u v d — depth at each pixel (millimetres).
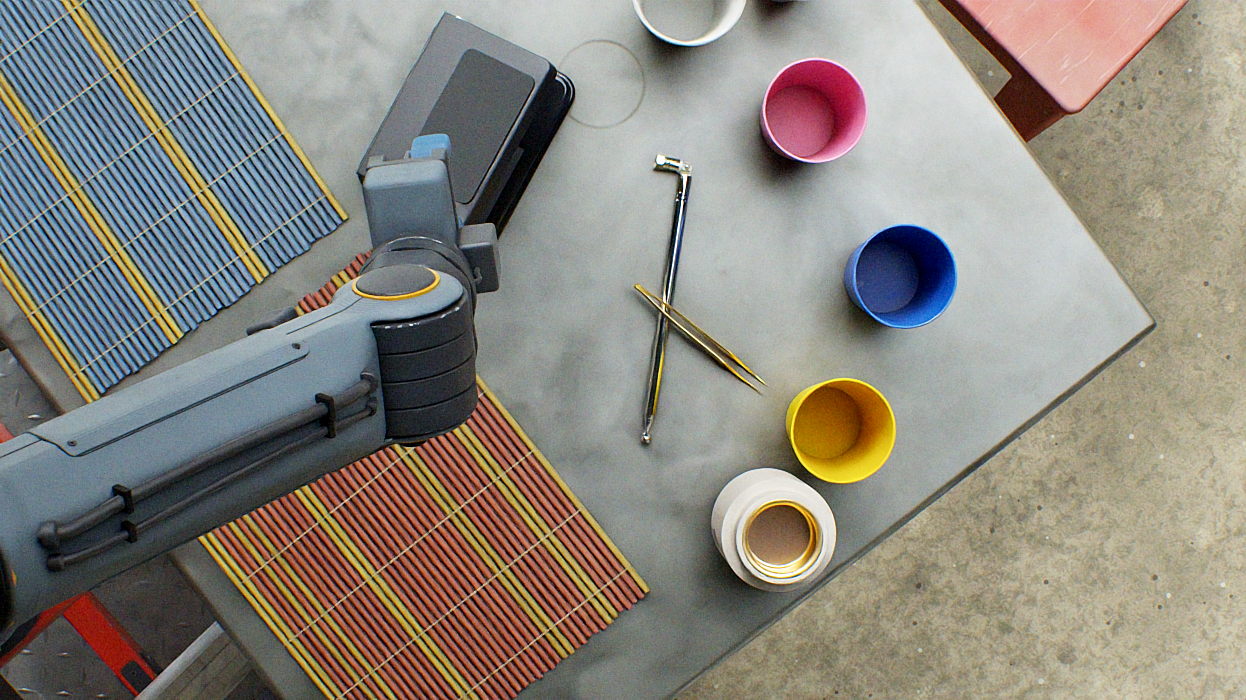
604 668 1610
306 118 1590
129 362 1586
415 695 1604
